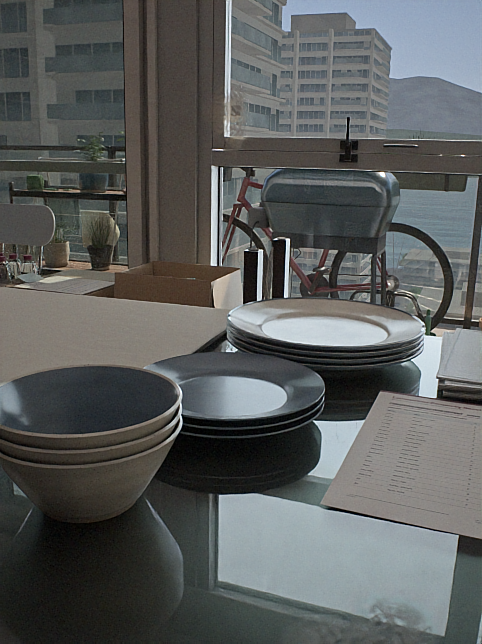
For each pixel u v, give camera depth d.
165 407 0.513
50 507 0.461
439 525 0.480
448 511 0.499
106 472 0.435
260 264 1.916
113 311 1.064
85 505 0.455
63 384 0.548
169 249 2.436
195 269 2.291
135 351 0.855
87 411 0.549
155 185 2.373
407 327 0.881
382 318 0.939
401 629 0.372
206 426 0.586
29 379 0.532
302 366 0.723
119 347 0.871
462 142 2.011
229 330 0.860
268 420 0.615
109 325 0.978
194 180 2.336
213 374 0.732
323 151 2.171
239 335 0.829
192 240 2.394
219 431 0.615
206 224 2.381
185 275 2.311
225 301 2.104
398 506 0.505
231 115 2.242
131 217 2.463
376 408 0.702
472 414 0.690
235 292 2.186
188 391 0.680
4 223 2.582
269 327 0.906
